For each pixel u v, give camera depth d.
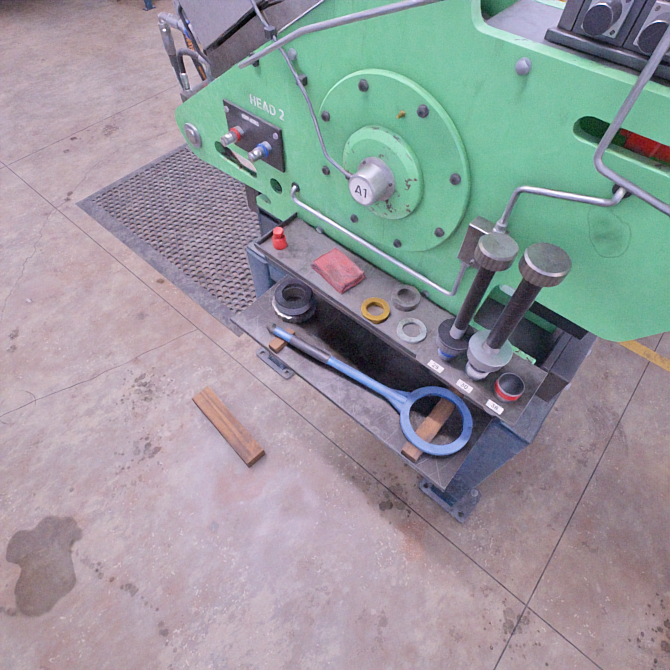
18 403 1.897
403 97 0.631
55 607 1.482
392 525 1.646
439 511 1.676
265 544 1.602
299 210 1.032
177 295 2.245
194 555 1.578
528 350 0.910
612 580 1.555
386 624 1.471
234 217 2.567
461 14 0.521
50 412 1.876
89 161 2.858
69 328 2.120
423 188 0.717
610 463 1.792
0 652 1.411
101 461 1.762
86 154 2.900
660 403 1.948
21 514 1.645
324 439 1.829
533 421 1.086
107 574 1.540
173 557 1.573
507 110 0.558
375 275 0.953
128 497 1.686
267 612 1.485
